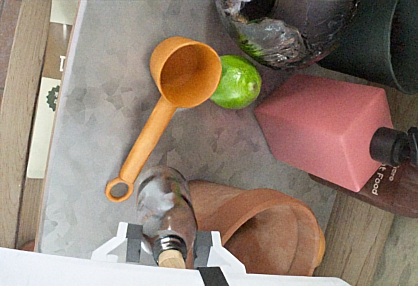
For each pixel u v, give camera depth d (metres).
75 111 0.341
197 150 0.425
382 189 0.437
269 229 0.411
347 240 0.579
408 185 0.413
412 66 0.445
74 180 0.356
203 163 0.433
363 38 0.391
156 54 0.348
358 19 0.393
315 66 0.494
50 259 0.186
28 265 0.179
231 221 0.309
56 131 0.342
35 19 0.871
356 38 0.399
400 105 0.533
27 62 0.887
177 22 0.374
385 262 0.558
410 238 0.532
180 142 0.410
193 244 0.250
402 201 0.418
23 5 0.848
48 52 0.857
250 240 0.430
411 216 0.418
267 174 0.493
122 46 0.350
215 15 0.395
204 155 0.431
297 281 0.201
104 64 0.345
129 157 0.365
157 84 0.343
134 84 0.366
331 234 0.604
